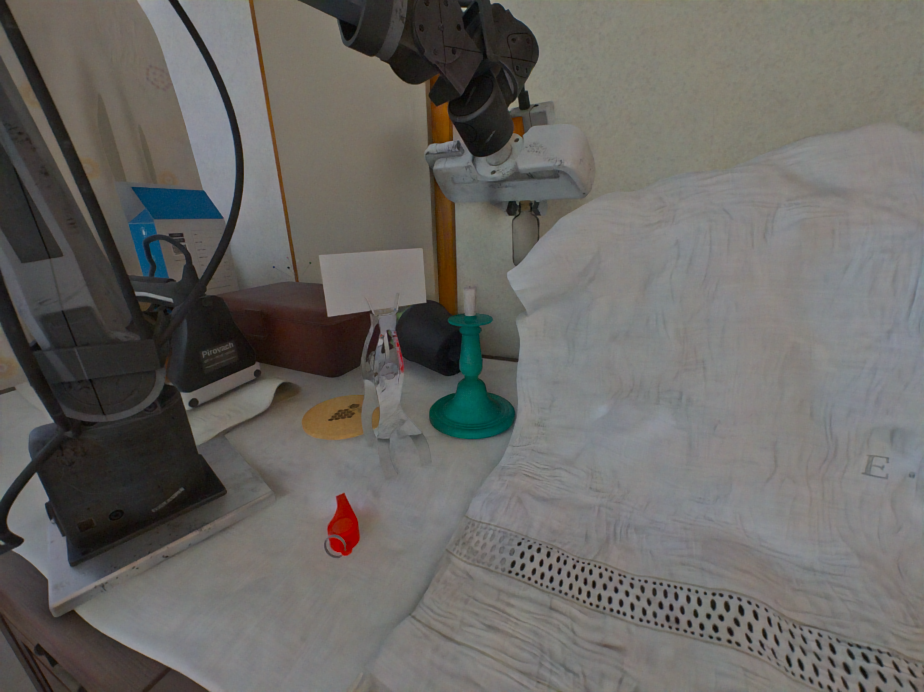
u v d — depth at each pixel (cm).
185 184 83.9
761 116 48.9
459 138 66.0
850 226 23.7
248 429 43.4
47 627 22.7
